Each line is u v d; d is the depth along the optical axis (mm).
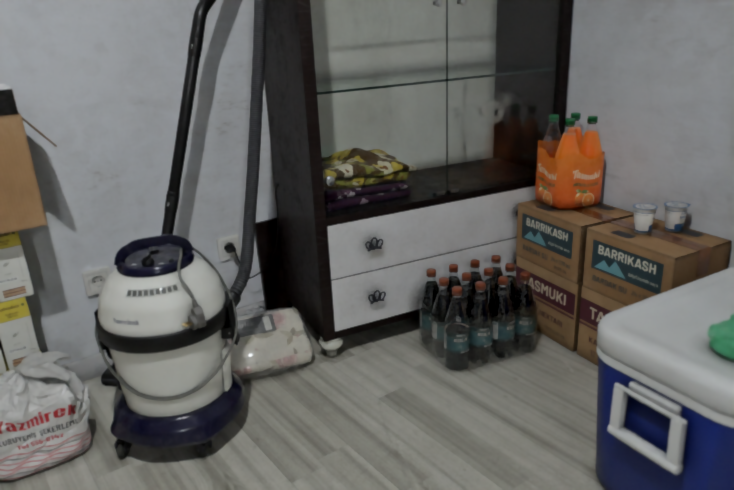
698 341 1290
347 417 1799
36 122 1792
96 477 1614
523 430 1708
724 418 1149
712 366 1201
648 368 1266
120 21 1853
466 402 1840
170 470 1624
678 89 1826
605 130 2098
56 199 1874
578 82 2164
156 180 2036
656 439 1298
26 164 1573
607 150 2107
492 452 1630
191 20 1972
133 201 2010
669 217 1824
